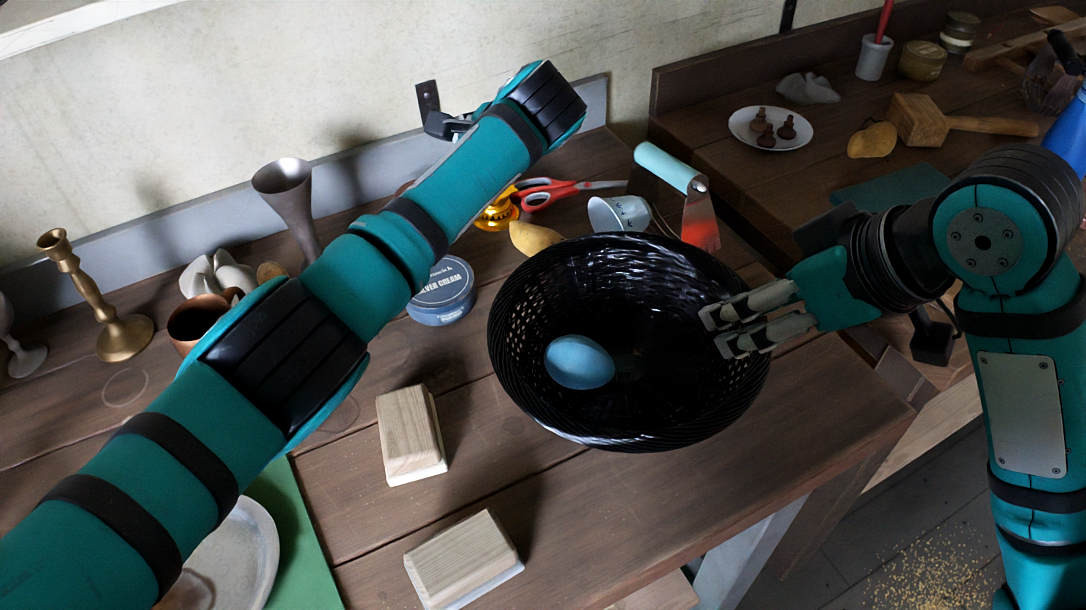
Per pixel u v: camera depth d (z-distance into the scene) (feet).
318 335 1.202
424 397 2.152
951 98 3.662
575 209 3.016
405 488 2.058
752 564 3.146
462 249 2.868
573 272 2.519
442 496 2.030
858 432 2.080
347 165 2.970
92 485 0.798
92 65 2.261
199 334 2.426
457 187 1.514
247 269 2.747
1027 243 0.934
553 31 3.072
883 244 1.181
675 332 2.415
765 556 3.165
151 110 2.474
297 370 1.153
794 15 3.697
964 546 4.496
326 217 3.100
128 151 2.534
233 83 2.561
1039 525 1.116
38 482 2.132
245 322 1.129
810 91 3.659
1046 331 0.981
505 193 2.852
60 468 2.171
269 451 1.087
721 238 2.804
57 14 1.537
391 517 1.990
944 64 3.975
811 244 1.364
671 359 2.334
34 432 2.289
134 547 0.782
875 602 4.294
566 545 1.891
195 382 1.050
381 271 1.351
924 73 3.767
